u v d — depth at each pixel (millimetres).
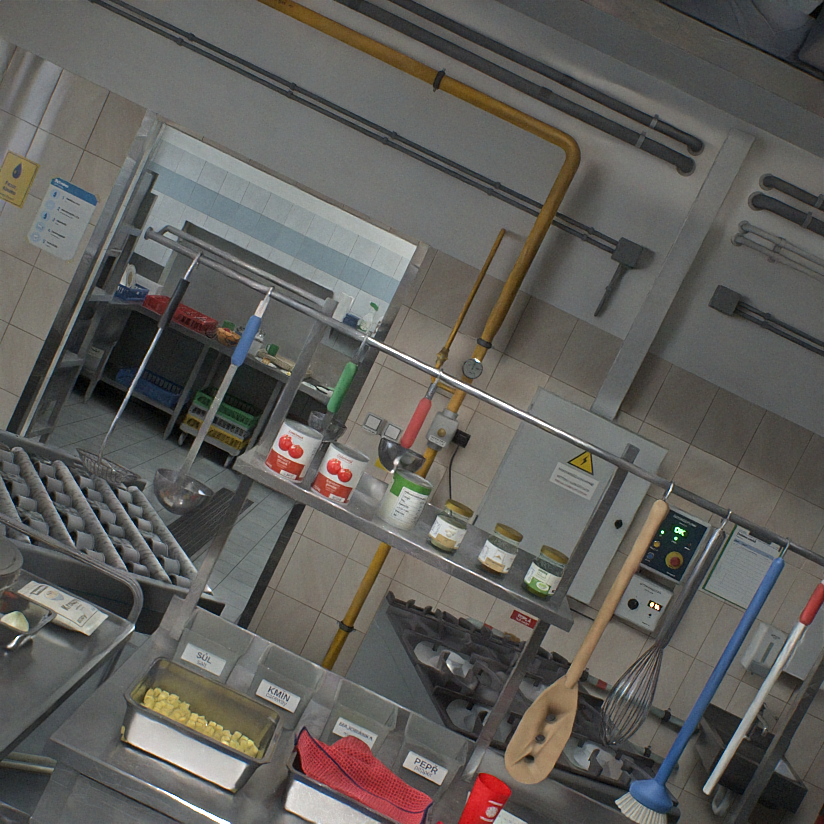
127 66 4229
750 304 4176
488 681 3408
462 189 4199
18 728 1997
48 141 4269
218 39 4200
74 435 7113
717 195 4099
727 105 4024
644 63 4005
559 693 2559
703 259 4171
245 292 8882
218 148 4234
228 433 8121
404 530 2436
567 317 4216
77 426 7356
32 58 4243
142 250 8718
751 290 4171
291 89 4181
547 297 4218
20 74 4252
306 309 2510
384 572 4349
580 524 4117
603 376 4229
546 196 4183
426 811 2178
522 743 2580
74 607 2519
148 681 2223
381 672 3358
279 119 4215
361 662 3543
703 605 4288
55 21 4229
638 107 4133
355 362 2505
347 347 8695
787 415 4206
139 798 1982
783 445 4214
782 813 4346
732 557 4256
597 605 4312
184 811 1979
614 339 4214
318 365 8675
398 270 8616
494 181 4189
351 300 8529
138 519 3741
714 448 4230
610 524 4110
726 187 4094
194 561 5856
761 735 4139
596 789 2937
